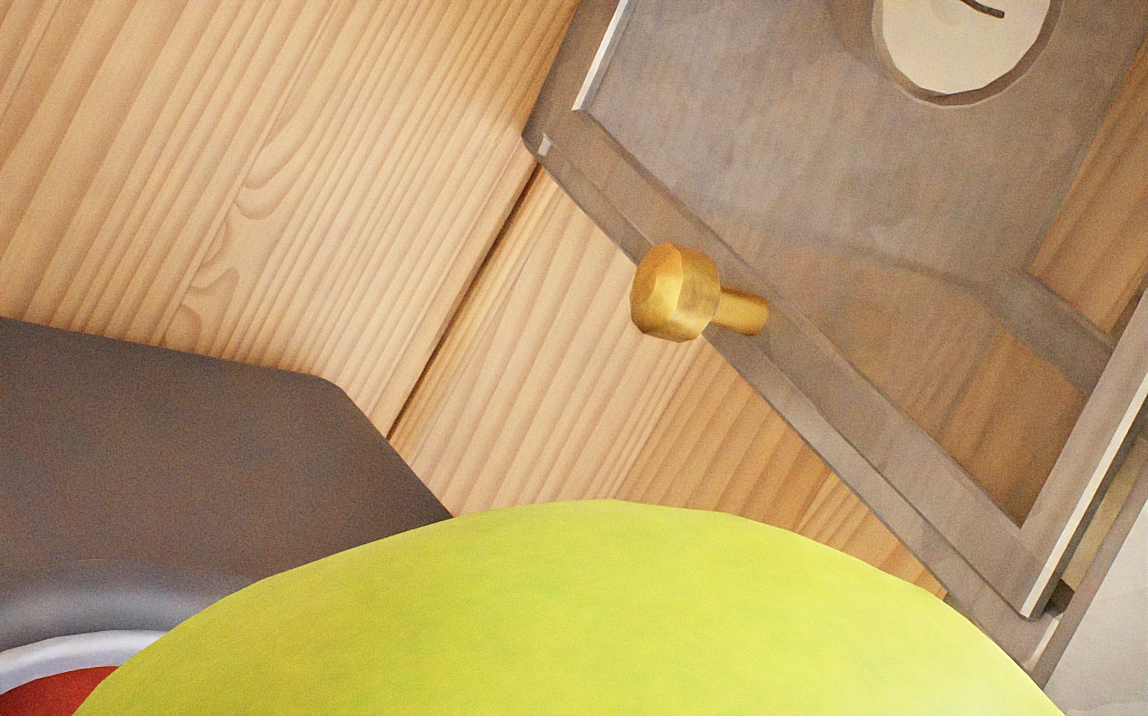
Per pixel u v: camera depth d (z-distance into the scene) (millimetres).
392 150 401
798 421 322
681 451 455
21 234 381
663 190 359
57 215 382
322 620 109
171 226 391
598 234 426
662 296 317
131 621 270
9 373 356
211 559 315
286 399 391
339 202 402
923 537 294
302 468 365
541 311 428
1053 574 270
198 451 358
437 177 407
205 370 392
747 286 333
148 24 374
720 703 100
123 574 274
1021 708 110
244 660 109
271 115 390
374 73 393
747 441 461
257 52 383
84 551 301
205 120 385
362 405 422
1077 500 267
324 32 386
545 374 435
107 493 324
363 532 347
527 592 106
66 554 298
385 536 348
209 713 106
